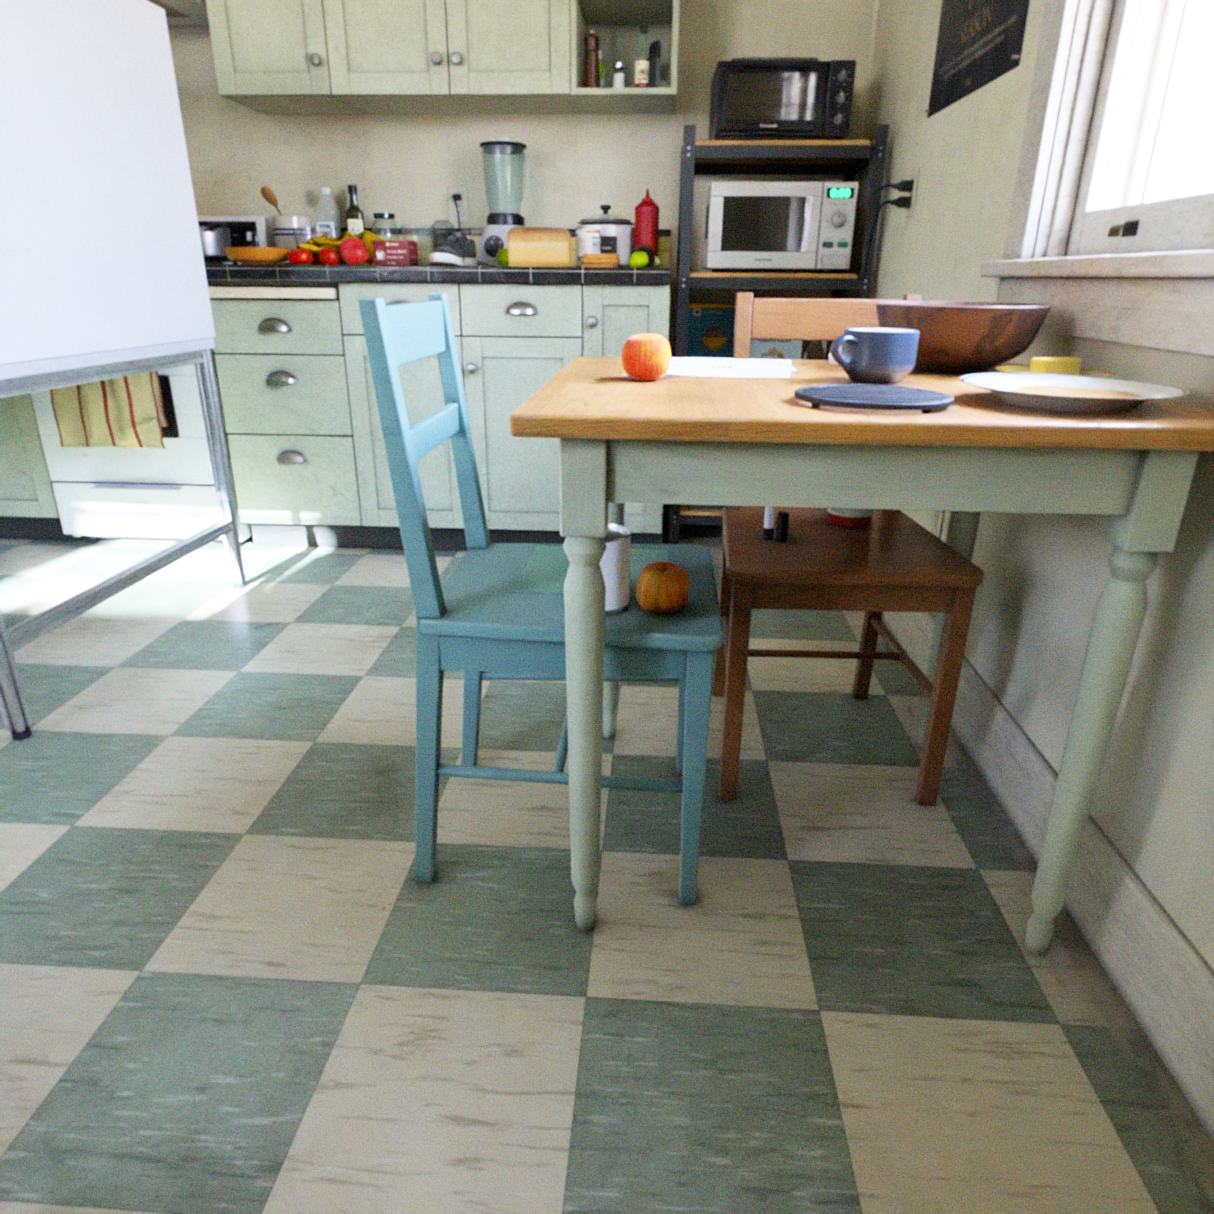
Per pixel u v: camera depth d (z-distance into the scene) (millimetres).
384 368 1030
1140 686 1131
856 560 1402
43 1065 1010
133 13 1918
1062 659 1349
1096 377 1070
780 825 1465
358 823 1460
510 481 2734
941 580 1346
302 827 1448
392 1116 953
